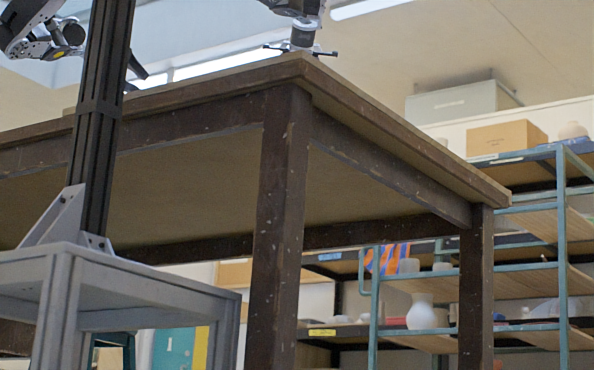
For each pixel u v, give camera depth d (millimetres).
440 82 5886
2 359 3434
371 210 2589
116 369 5468
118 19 1831
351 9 4956
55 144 2175
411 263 3977
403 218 2606
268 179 1761
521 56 5466
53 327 1378
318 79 1809
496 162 4474
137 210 2756
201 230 2925
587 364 4418
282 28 5339
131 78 6161
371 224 2662
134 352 3064
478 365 2311
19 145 2256
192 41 5739
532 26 5113
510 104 5744
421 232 2559
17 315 1813
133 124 2034
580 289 3859
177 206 2686
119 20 1833
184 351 5273
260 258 1718
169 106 1961
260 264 1714
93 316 1896
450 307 4748
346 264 5113
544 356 4549
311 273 5485
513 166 4600
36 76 6338
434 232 2536
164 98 1966
